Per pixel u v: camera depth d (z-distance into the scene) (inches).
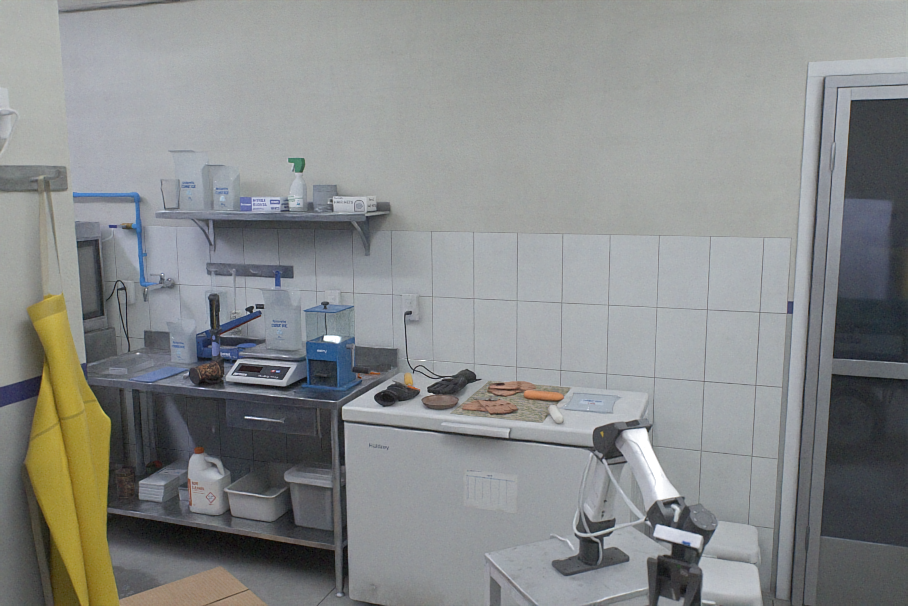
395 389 125.27
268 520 140.19
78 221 163.75
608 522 78.23
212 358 148.03
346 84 143.32
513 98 133.55
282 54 146.71
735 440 129.70
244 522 140.31
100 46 160.03
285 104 148.04
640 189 128.82
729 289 126.51
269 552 148.14
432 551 121.66
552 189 133.63
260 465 162.23
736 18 120.33
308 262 151.42
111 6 157.72
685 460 132.93
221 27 150.16
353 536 126.06
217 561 144.81
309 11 143.62
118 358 157.33
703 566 114.23
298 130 147.94
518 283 138.07
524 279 137.60
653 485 68.17
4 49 74.82
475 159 137.35
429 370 140.73
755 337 126.27
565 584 76.72
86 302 161.59
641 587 76.07
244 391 131.75
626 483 110.00
